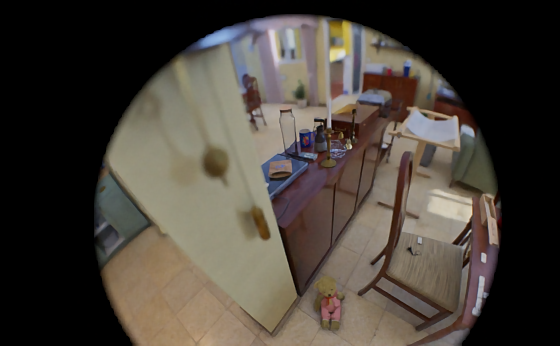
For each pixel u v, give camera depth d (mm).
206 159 312
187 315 1332
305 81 4406
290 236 826
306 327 1210
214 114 351
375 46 2999
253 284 732
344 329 1172
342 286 1379
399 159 2500
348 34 4057
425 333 1072
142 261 1744
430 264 918
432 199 1895
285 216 805
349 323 1194
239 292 670
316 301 1235
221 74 324
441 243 999
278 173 969
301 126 3721
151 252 1817
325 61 3778
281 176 946
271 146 3201
